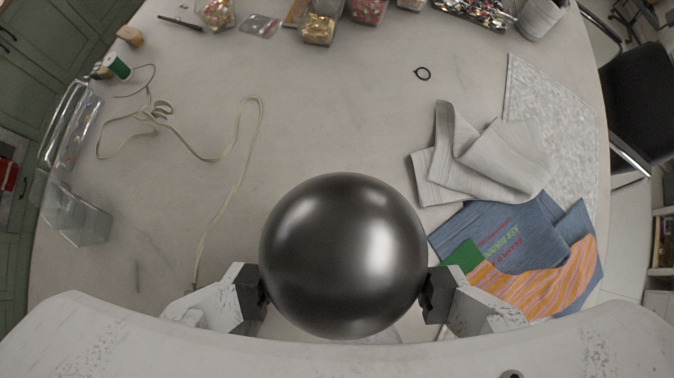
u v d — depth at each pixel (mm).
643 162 388
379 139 329
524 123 315
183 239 308
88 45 1108
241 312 92
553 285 258
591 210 298
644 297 870
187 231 310
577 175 310
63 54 951
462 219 300
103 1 1047
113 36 1306
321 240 74
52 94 985
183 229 310
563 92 340
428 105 338
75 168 332
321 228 76
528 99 336
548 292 261
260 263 86
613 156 570
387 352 51
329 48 358
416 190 315
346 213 77
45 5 658
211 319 80
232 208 315
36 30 683
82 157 336
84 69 1189
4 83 611
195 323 66
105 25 1163
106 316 52
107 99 356
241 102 341
